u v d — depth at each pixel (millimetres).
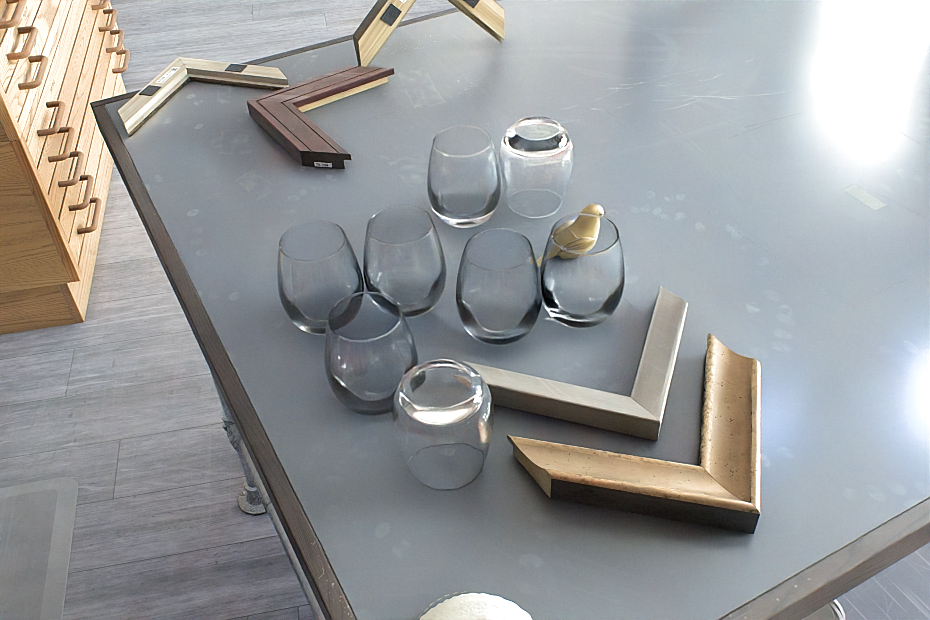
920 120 1122
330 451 764
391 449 763
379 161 1098
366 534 701
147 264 2354
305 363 844
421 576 672
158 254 1011
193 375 2045
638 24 1353
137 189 1071
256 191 1059
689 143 1102
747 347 838
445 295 908
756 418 735
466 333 866
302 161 1089
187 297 921
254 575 1656
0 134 1825
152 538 1724
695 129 1126
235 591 1633
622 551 682
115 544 1717
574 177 1057
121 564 1684
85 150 2314
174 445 1894
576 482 697
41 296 2119
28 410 1983
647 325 865
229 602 1617
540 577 668
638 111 1163
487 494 725
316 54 1318
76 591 1645
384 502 723
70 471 1852
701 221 984
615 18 1371
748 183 1035
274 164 1101
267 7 3537
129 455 1878
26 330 2176
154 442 1902
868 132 1106
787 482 723
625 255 945
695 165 1066
